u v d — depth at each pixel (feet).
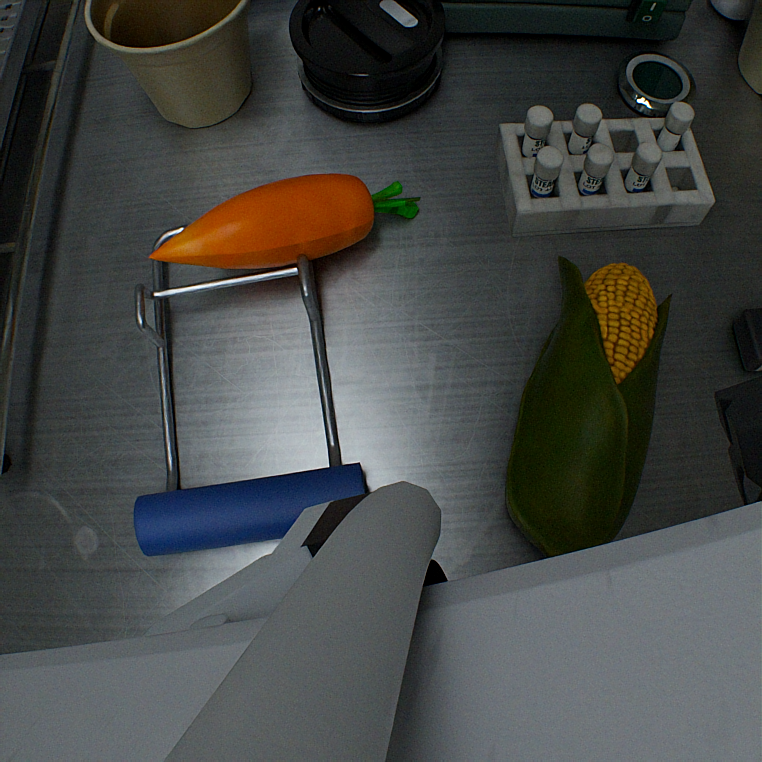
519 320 1.179
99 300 1.216
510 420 1.123
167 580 1.055
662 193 1.156
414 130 1.312
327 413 1.114
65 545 1.076
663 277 1.198
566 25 1.318
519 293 1.195
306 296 1.066
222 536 1.000
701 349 1.153
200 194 1.280
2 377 1.056
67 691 0.202
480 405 1.133
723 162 1.276
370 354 1.166
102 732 0.173
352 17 1.227
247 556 1.065
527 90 1.339
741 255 1.209
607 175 1.170
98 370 1.172
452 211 1.250
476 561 1.054
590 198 1.157
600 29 1.323
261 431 1.129
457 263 1.216
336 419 1.132
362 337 1.177
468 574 1.048
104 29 1.143
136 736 0.166
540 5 1.279
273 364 1.166
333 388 1.149
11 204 1.294
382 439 1.120
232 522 0.993
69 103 1.373
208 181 1.289
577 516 0.895
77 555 1.070
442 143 1.300
